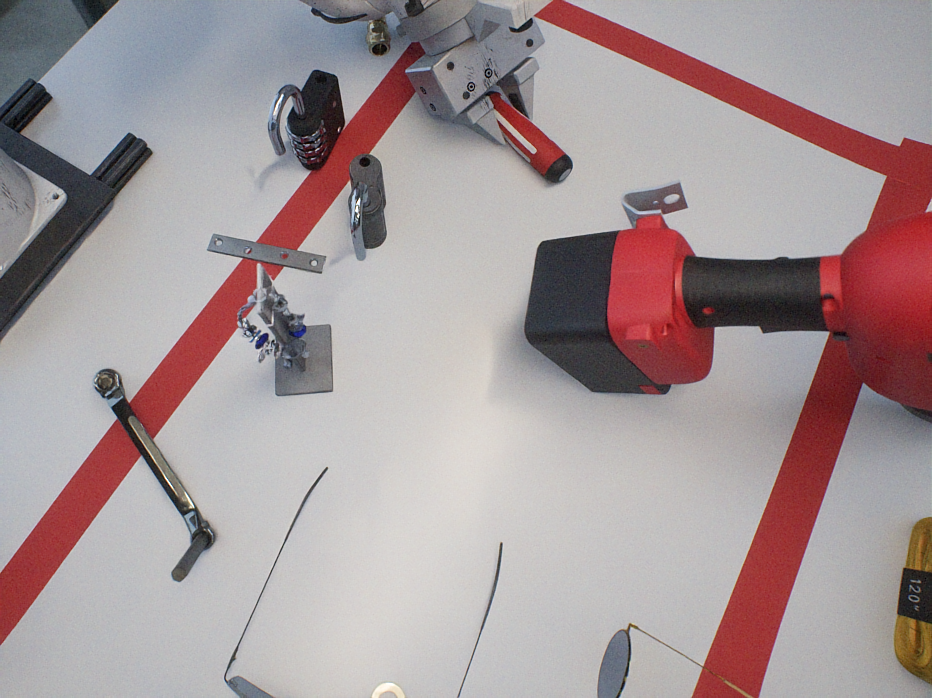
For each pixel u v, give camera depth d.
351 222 0.425
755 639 0.398
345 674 0.402
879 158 0.526
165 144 0.562
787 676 0.391
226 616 0.418
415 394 0.468
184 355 0.487
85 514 0.446
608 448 0.448
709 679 0.391
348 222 0.525
